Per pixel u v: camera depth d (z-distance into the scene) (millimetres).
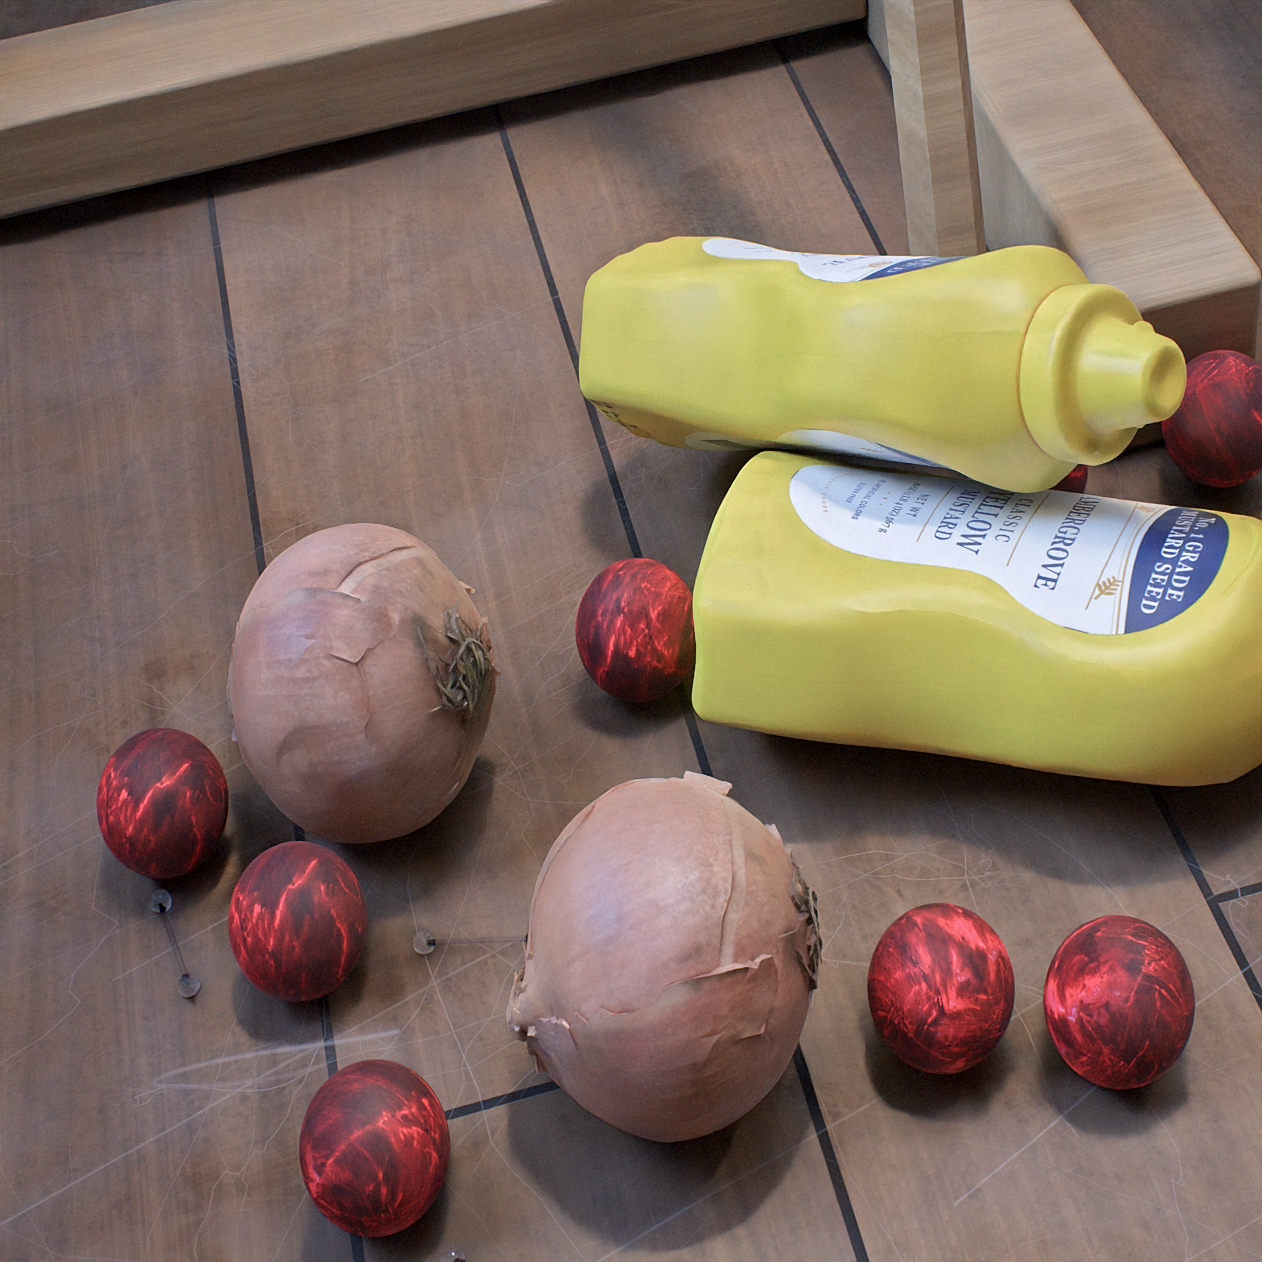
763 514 630
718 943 524
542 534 735
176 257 867
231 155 883
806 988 549
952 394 609
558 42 888
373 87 881
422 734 610
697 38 901
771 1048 537
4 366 830
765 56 923
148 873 635
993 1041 561
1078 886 613
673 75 920
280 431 786
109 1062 606
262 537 748
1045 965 596
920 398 610
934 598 606
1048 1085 571
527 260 841
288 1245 562
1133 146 757
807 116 889
